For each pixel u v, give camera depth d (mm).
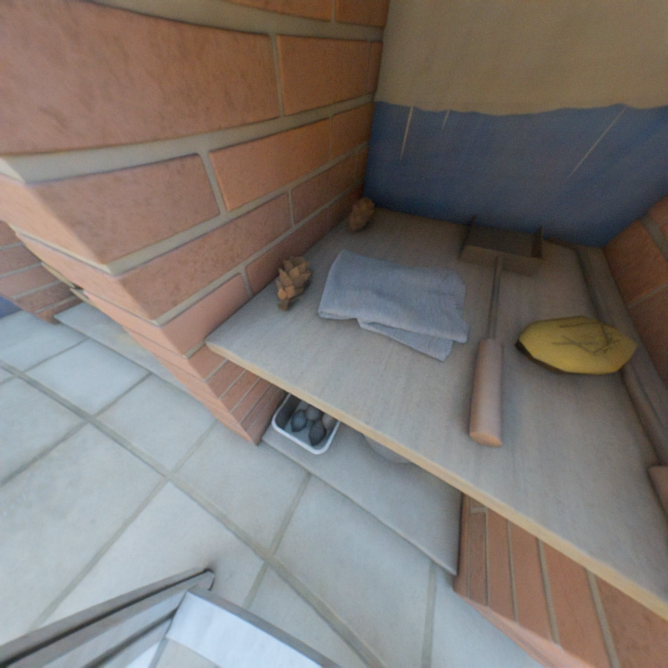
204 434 635
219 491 556
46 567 494
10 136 137
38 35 137
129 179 178
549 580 308
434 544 482
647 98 360
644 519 196
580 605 274
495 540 403
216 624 353
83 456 604
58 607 464
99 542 509
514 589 350
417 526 497
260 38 230
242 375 411
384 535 516
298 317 321
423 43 405
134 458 599
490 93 404
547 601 307
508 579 360
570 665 302
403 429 226
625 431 237
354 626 445
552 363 259
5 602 473
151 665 345
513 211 480
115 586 474
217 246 260
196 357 296
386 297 324
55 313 852
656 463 222
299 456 569
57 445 621
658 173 393
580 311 345
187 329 267
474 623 457
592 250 452
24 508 548
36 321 879
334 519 528
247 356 276
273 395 567
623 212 428
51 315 846
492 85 399
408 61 422
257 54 231
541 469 211
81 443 623
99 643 243
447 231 503
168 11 176
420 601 465
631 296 356
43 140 145
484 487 200
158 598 318
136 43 164
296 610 453
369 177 556
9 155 141
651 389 268
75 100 150
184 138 202
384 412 236
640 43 342
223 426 649
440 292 356
